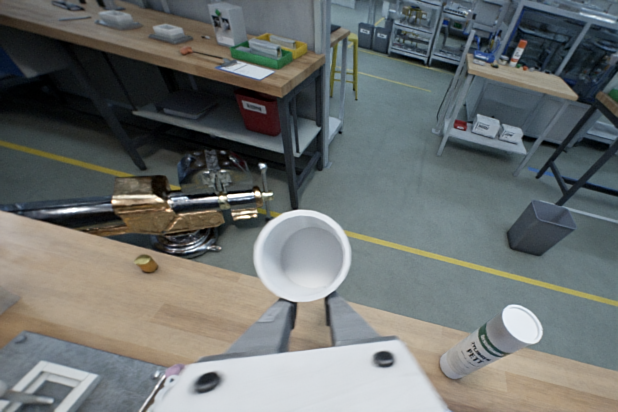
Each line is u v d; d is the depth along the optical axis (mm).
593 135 3560
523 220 1963
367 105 3392
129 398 383
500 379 513
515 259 1998
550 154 3372
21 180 1692
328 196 2102
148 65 1957
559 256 2107
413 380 61
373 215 2047
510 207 2439
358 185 2262
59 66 1703
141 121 2329
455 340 550
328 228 174
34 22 1225
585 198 2788
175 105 1721
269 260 157
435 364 511
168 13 1656
